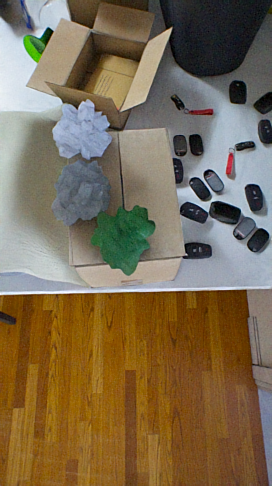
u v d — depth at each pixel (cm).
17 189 58.0
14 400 143.9
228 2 63.3
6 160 58.6
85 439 138.9
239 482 133.7
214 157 77.0
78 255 48.7
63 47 78.1
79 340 151.9
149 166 53.4
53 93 74.0
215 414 141.7
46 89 74.1
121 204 51.5
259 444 137.9
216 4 63.8
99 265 48.8
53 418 141.6
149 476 134.5
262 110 80.0
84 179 44.6
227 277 67.9
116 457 136.8
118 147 55.1
